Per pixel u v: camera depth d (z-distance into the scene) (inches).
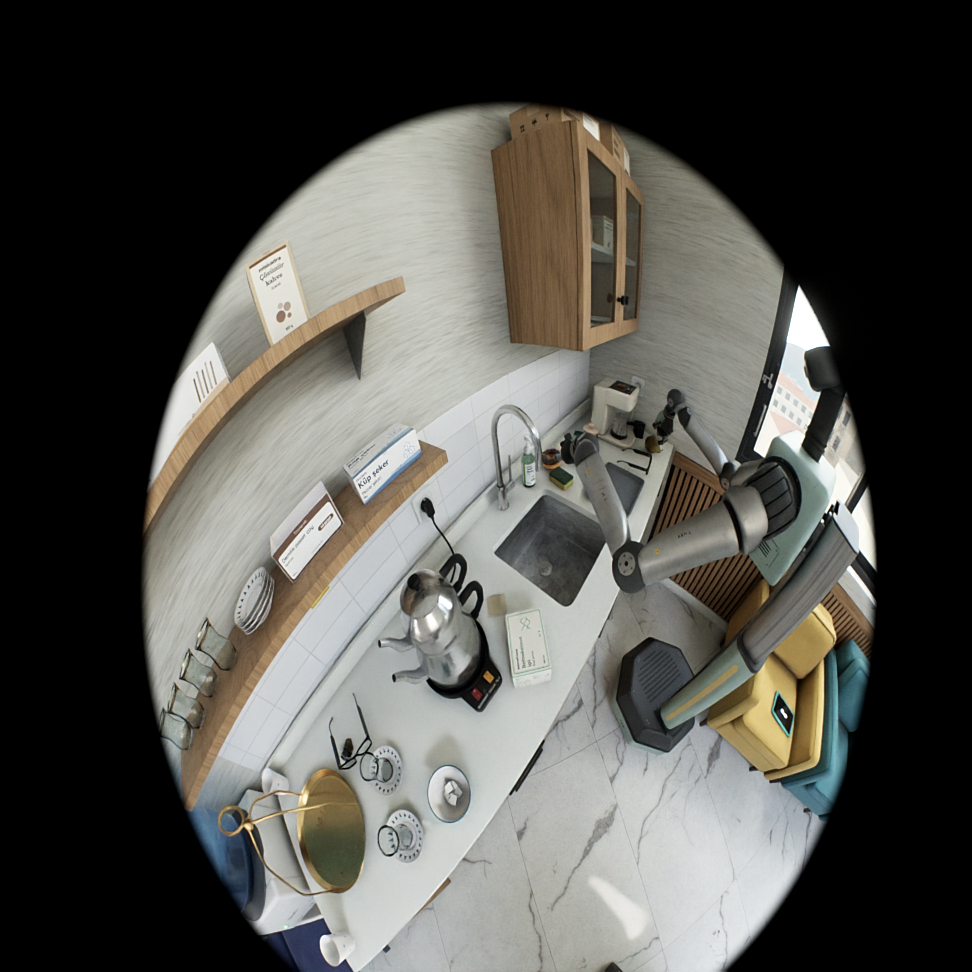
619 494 37.00
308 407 14.30
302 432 14.73
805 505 9.58
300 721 21.89
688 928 22.86
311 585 13.85
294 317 7.56
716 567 50.16
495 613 28.84
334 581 22.48
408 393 21.68
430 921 32.56
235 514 11.68
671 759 44.48
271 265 4.68
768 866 21.35
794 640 28.52
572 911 32.25
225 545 11.45
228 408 5.84
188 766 6.27
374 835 17.59
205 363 4.19
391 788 19.74
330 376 14.72
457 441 29.46
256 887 8.91
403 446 17.91
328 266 9.70
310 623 21.23
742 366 24.44
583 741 50.90
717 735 43.77
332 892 13.23
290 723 21.66
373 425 20.18
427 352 21.07
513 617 25.22
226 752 13.23
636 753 47.20
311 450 16.06
